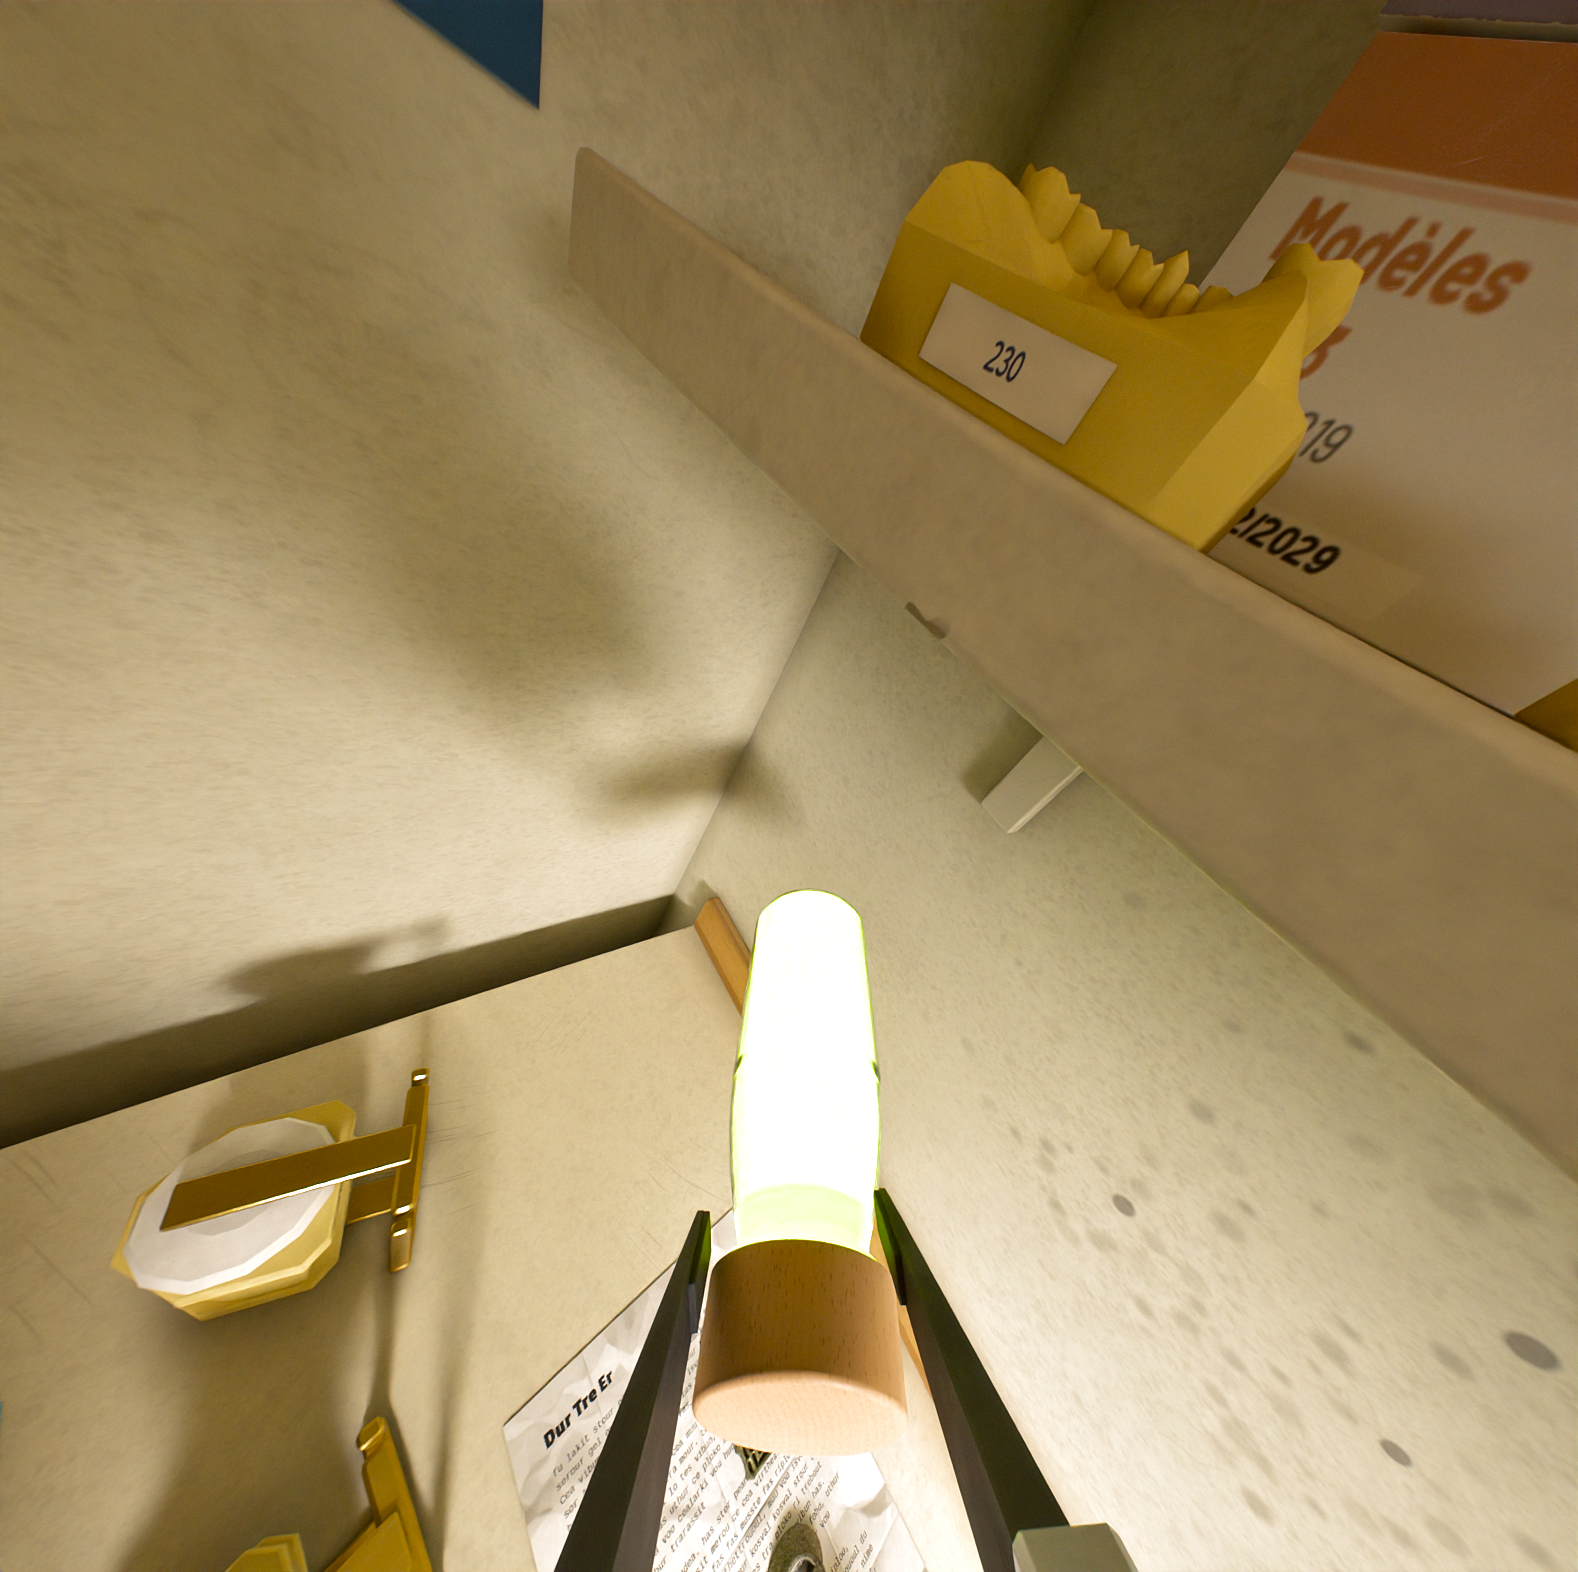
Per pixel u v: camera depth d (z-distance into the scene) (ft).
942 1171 1.249
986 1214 1.176
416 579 0.840
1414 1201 0.707
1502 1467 0.700
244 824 1.001
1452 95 0.357
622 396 0.802
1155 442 0.243
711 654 1.246
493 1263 1.154
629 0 0.587
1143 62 0.757
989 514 0.180
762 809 1.569
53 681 0.743
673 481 0.921
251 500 0.699
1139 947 0.875
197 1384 0.950
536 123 0.606
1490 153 0.349
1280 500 0.419
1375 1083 0.712
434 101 0.569
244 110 0.529
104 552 0.678
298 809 1.028
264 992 1.346
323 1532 0.912
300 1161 0.921
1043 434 0.274
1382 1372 0.759
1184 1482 0.967
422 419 0.717
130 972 1.123
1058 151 0.832
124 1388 0.927
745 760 1.598
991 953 1.070
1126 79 0.770
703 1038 1.632
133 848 0.944
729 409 0.269
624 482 0.884
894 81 0.730
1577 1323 0.640
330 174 0.569
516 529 0.856
